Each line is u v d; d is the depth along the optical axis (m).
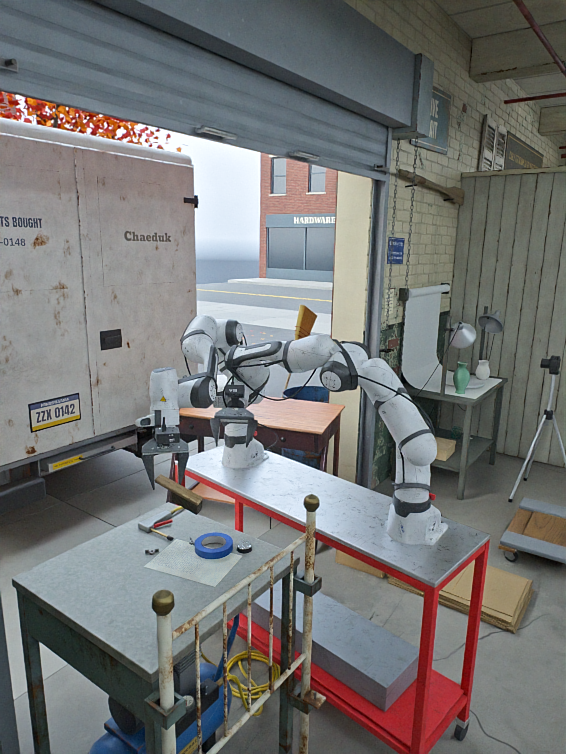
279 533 3.433
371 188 3.368
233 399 1.903
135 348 3.559
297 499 2.053
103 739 1.660
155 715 1.245
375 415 3.924
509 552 3.153
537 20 3.951
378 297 3.477
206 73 2.037
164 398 1.637
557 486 4.196
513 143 5.639
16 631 2.529
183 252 3.771
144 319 3.583
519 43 4.124
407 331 4.083
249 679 1.532
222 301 18.391
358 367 1.688
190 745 1.750
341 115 2.825
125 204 3.325
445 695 1.940
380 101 2.877
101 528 3.450
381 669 1.920
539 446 4.623
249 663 1.519
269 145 2.365
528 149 6.155
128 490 3.985
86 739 1.988
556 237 4.261
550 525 3.332
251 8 1.999
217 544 1.810
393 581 2.940
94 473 4.265
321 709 2.136
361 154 3.047
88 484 4.070
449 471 4.437
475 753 1.963
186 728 1.688
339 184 3.492
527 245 4.393
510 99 4.869
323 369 1.681
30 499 3.103
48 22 1.540
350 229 3.504
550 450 4.577
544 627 2.625
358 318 3.588
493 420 4.813
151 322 3.635
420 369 4.341
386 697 1.851
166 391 1.638
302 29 2.257
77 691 2.199
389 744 1.783
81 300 3.182
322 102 2.672
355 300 3.577
